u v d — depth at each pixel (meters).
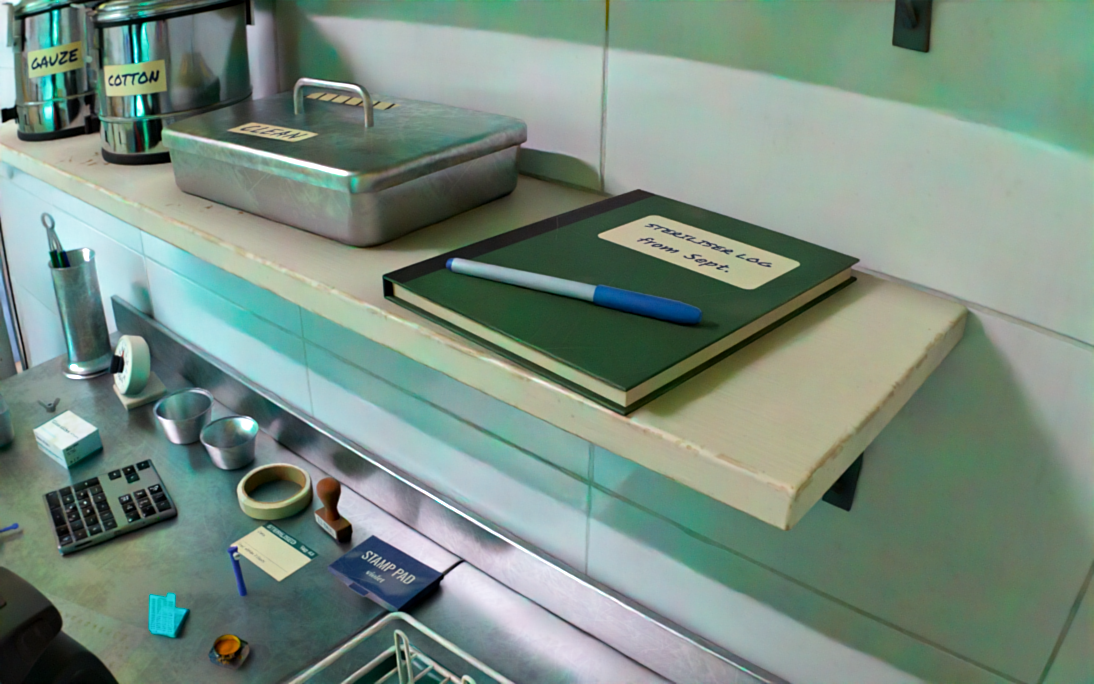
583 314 0.449
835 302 0.501
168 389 1.215
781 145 0.552
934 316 0.488
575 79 0.636
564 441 0.784
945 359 0.529
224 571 0.896
